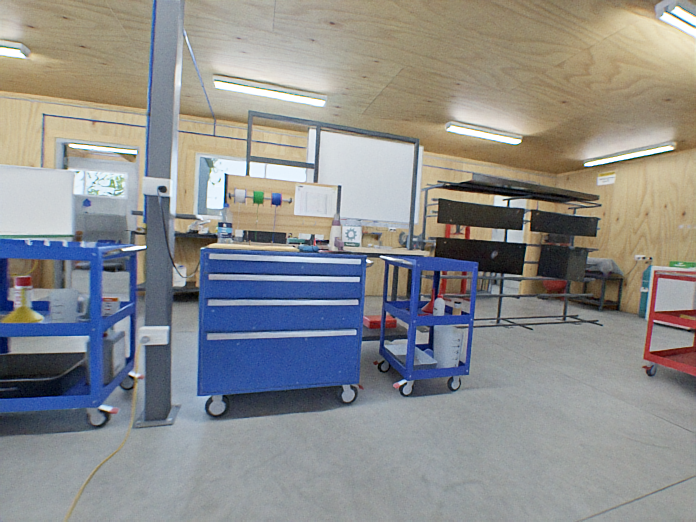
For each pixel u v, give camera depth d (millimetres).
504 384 2086
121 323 2913
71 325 1282
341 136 2164
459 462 1301
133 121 4026
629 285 4910
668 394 2009
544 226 3523
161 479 1110
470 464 1291
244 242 1840
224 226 1705
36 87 3461
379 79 3006
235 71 2992
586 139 4189
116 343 1567
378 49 2524
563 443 1454
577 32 2135
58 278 3909
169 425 1431
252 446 1332
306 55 2667
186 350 2366
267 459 1258
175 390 1758
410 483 1171
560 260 3628
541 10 1964
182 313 3417
